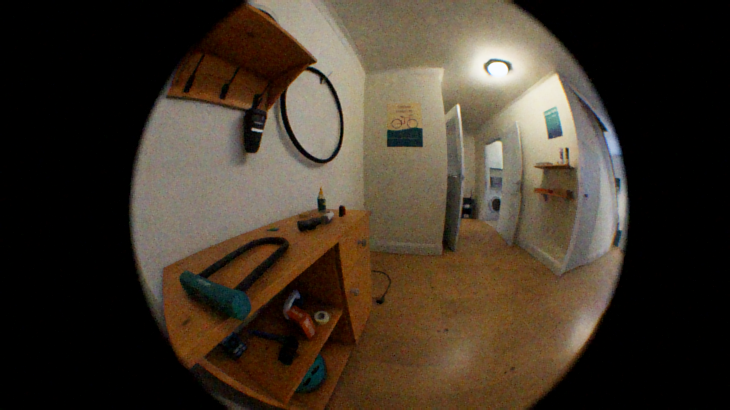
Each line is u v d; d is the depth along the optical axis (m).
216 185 0.263
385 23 0.536
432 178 1.565
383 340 0.656
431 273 1.348
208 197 0.237
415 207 1.676
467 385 0.259
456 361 0.432
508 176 1.870
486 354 0.402
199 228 0.204
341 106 1.021
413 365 0.467
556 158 0.781
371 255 1.777
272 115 0.434
